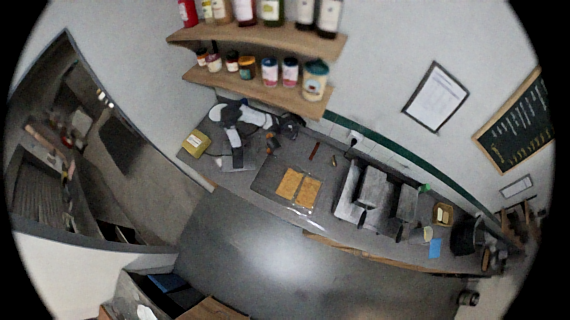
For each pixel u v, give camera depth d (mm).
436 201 931
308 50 422
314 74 576
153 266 1105
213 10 474
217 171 1075
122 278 624
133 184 1930
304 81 645
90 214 802
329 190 1019
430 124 578
